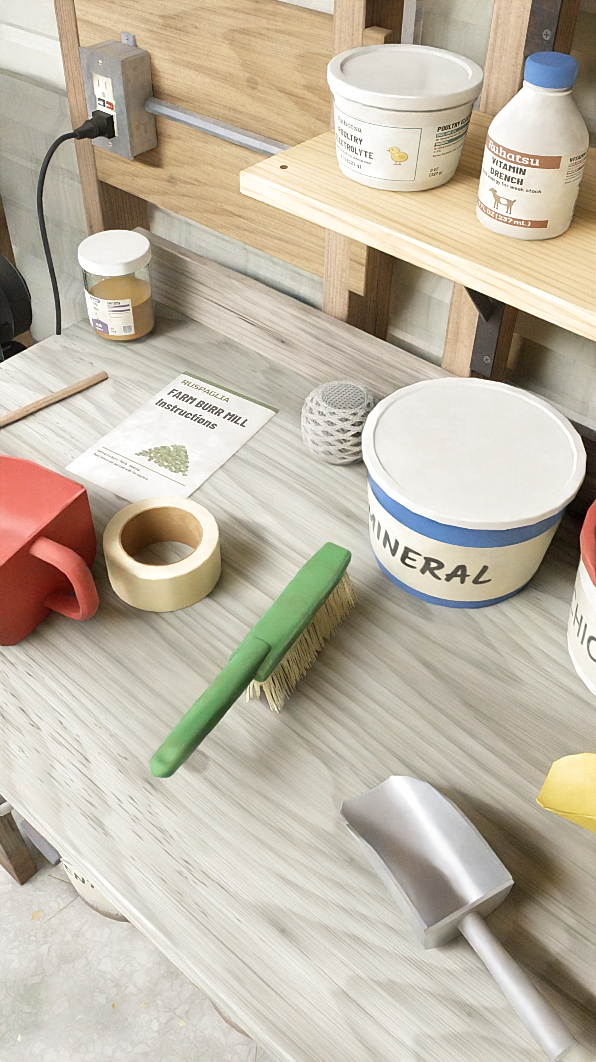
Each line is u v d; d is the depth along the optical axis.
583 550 0.737
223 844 0.697
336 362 1.064
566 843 0.700
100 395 1.089
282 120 0.960
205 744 0.759
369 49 0.689
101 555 0.907
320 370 1.091
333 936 0.649
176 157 1.102
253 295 1.097
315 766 0.746
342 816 0.692
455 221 0.651
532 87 0.580
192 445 1.021
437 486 0.788
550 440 0.834
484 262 0.610
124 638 0.835
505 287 0.600
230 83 0.979
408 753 0.755
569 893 0.672
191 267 1.147
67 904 1.551
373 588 0.881
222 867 0.684
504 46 0.754
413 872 0.677
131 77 1.028
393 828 0.702
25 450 1.018
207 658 0.821
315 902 0.666
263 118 0.976
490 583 0.831
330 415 0.954
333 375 1.080
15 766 0.741
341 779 0.738
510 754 0.755
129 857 0.689
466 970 0.633
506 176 0.605
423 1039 0.601
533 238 0.628
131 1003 1.439
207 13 0.946
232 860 0.688
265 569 0.897
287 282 1.233
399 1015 0.611
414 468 0.804
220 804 0.721
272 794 0.728
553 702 0.792
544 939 0.648
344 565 0.825
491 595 0.848
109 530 0.865
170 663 0.816
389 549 0.850
